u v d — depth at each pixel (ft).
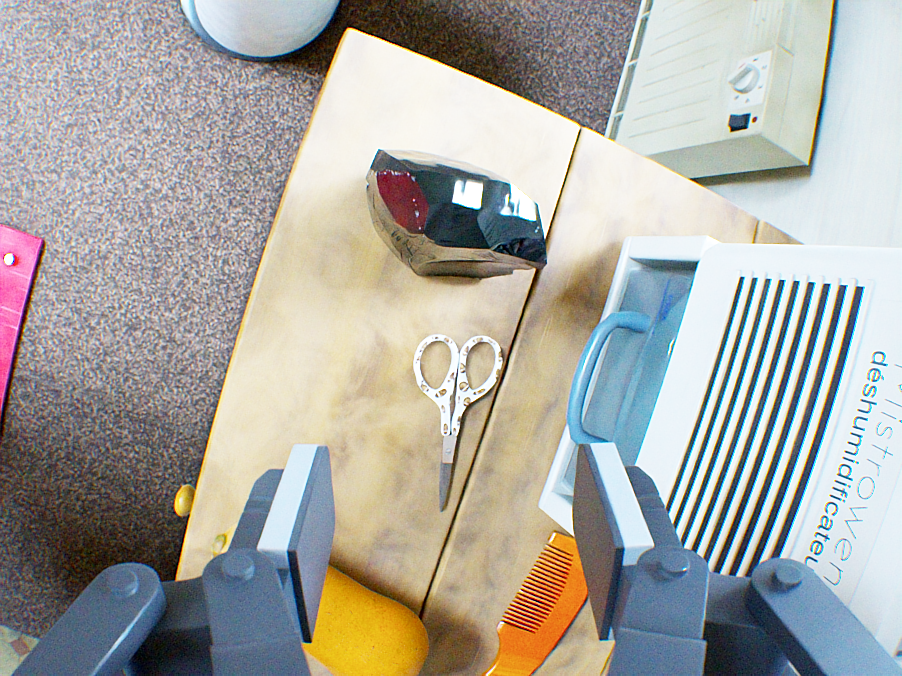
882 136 2.262
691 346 1.056
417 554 1.326
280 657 0.259
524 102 1.290
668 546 0.350
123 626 0.286
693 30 3.067
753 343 0.916
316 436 1.248
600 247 1.363
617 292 1.340
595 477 0.421
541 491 1.384
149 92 3.548
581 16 4.206
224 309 3.808
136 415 3.721
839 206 2.439
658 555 0.343
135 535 3.776
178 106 3.607
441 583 1.346
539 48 4.151
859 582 0.619
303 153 1.190
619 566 0.362
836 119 2.542
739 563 0.806
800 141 2.474
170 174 3.640
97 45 3.420
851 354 0.728
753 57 2.537
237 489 1.217
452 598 1.357
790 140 2.458
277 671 0.252
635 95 3.494
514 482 1.365
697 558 0.338
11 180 3.366
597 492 0.408
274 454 1.230
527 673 1.407
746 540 0.810
